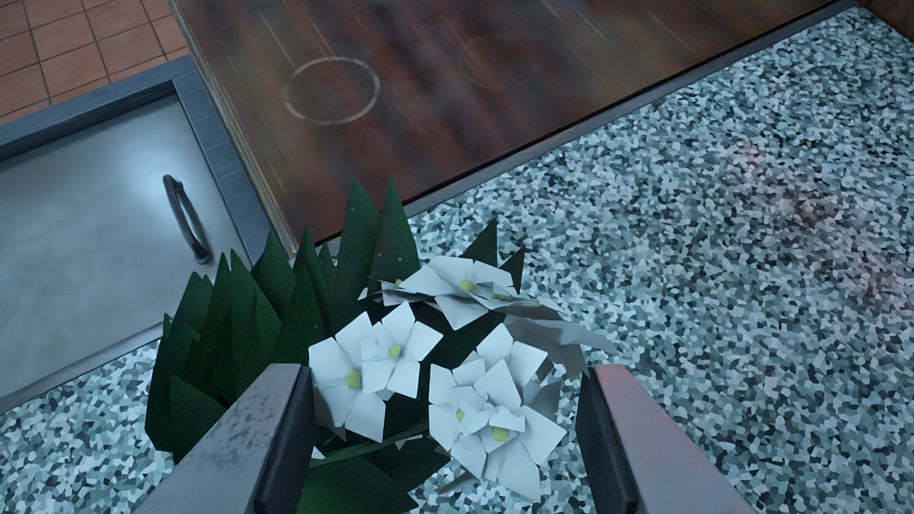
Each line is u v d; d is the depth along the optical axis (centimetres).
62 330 67.2
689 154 47.4
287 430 9.9
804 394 37.6
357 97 52.2
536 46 54.7
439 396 9.8
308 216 46.0
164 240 72.9
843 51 52.7
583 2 57.6
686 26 55.5
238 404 10.3
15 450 37.2
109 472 36.4
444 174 47.7
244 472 8.9
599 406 10.5
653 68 52.9
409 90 52.4
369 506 14.5
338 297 12.0
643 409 10.4
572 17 56.6
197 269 70.7
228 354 14.8
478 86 52.4
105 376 39.5
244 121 51.1
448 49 54.8
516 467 8.9
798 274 41.8
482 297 10.7
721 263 42.4
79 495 35.8
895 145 47.3
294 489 10.2
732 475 35.3
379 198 46.7
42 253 72.4
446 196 46.0
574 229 44.2
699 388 38.0
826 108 49.4
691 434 36.6
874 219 43.9
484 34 55.7
